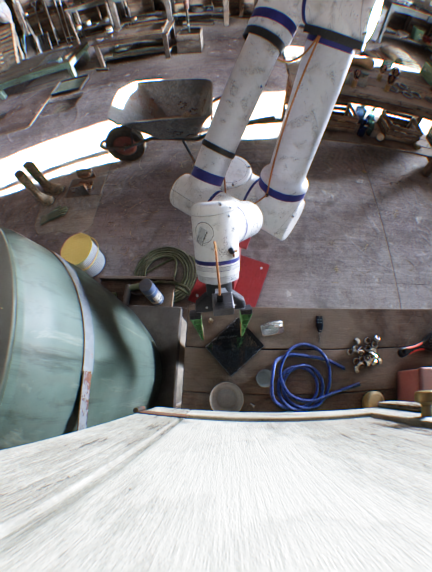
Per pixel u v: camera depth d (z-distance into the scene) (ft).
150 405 2.720
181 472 0.452
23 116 9.386
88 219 6.798
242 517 0.285
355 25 1.150
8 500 0.196
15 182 7.680
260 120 5.484
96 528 0.221
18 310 0.976
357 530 0.226
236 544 0.221
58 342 1.144
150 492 0.345
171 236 6.459
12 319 0.893
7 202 7.347
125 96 5.926
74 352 1.249
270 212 2.579
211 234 1.648
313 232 6.365
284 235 2.700
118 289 4.232
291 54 5.506
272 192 2.400
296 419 1.124
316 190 6.854
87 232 6.641
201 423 1.044
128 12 11.672
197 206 1.624
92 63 10.925
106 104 8.988
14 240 1.212
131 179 7.248
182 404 2.432
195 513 0.292
